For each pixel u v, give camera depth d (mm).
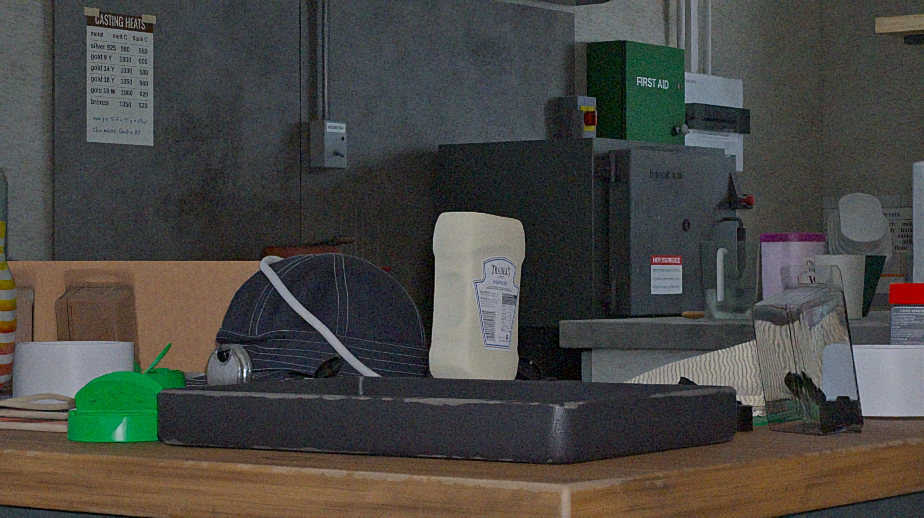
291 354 1968
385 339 1994
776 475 1296
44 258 4973
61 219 4998
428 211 6056
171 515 1291
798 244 3385
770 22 7581
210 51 5385
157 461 1299
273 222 5559
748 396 1742
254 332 1989
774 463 1295
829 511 1446
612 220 5762
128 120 5165
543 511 1134
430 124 6067
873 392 1632
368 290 2003
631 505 1173
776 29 7613
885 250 7253
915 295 1759
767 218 7552
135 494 1308
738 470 1262
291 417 1339
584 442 1253
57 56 4993
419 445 1289
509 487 1147
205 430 1375
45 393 1832
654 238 5817
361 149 5833
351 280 2003
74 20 5034
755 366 1824
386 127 5916
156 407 1450
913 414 1628
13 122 4904
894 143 7705
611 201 5765
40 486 1357
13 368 1865
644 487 1183
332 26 5745
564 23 6581
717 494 1243
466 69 6198
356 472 1210
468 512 1163
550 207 5806
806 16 7783
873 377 1632
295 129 5627
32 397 1830
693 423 1364
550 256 5805
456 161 5990
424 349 2042
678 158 5915
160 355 1931
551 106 6524
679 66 6840
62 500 1345
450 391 1532
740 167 7243
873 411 1632
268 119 5548
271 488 1245
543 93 6492
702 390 1378
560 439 1241
